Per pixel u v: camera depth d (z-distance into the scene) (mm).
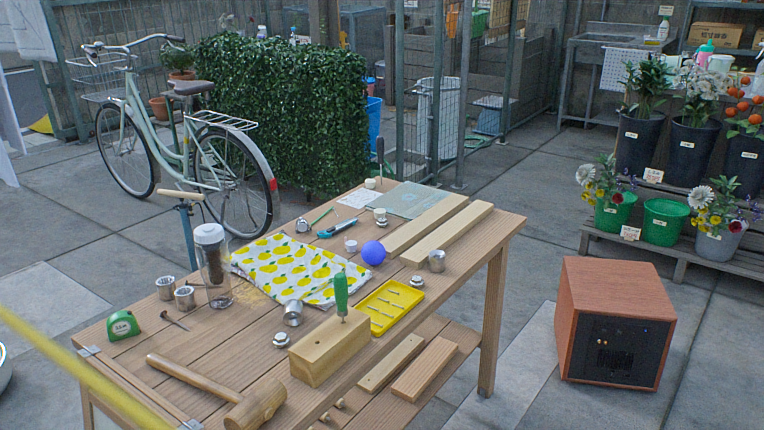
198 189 3266
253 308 1386
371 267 1550
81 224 3477
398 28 3098
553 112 5463
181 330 1313
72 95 4678
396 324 1320
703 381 2185
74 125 4924
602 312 1993
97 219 3536
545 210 3554
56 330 2532
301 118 3242
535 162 4305
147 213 3603
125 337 1287
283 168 3574
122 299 2742
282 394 1069
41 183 4077
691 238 2879
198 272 1541
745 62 4418
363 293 1437
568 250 3101
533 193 3790
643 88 2872
